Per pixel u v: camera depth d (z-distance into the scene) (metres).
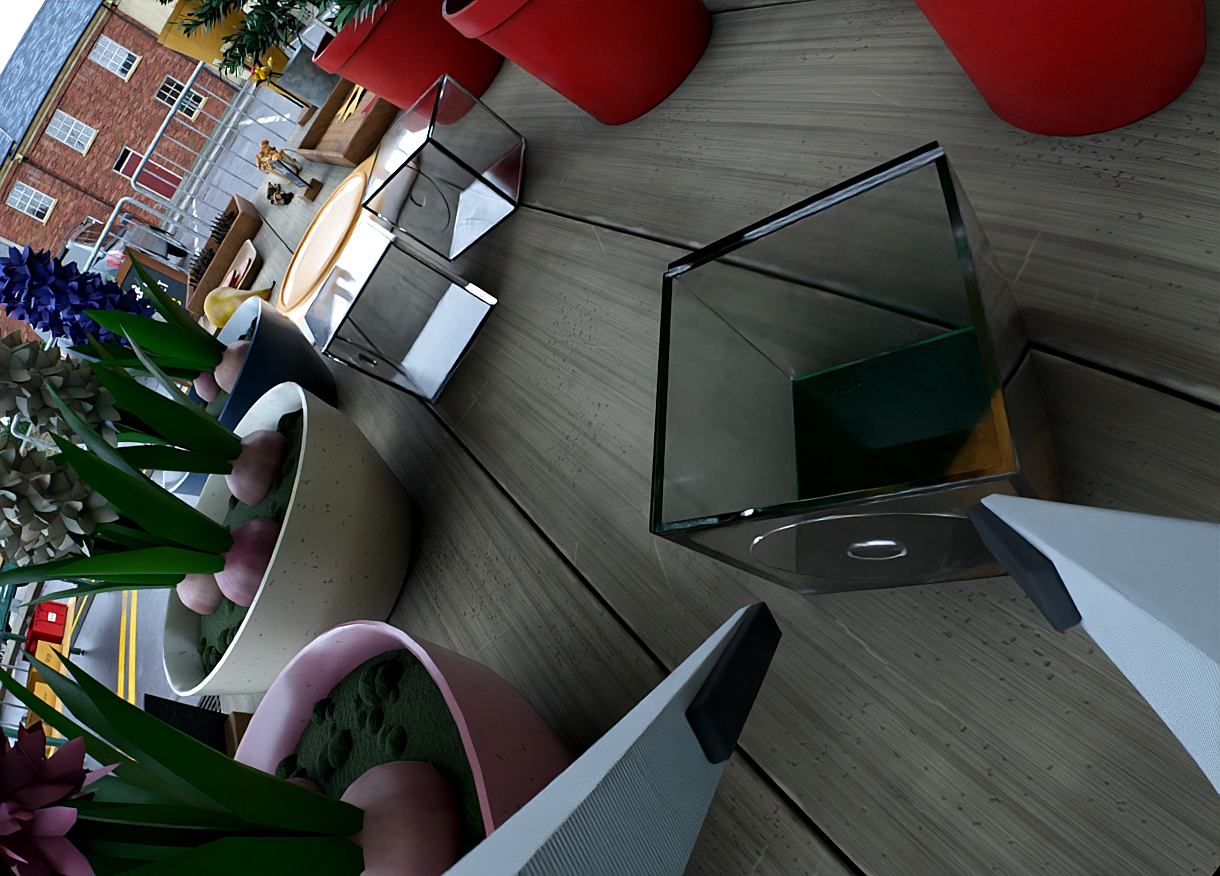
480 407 0.369
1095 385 0.162
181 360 0.470
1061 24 0.148
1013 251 0.191
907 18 0.258
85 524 0.244
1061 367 0.169
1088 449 0.157
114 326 0.400
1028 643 0.151
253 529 0.299
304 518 0.283
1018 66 0.170
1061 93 0.172
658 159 0.343
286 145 1.409
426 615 0.326
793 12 0.314
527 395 0.341
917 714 0.162
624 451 0.274
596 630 0.247
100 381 0.296
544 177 0.427
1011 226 0.194
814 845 0.165
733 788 0.187
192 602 0.332
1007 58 0.169
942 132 0.225
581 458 0.291
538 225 0.406
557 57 0.332
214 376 0.519
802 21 0.306
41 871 0.094
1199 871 0.105
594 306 0.330
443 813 0.155
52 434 0.220
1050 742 0.139
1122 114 0.173
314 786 0.203
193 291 1.274
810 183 0.261
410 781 0.159
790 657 0.191
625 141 0.374
